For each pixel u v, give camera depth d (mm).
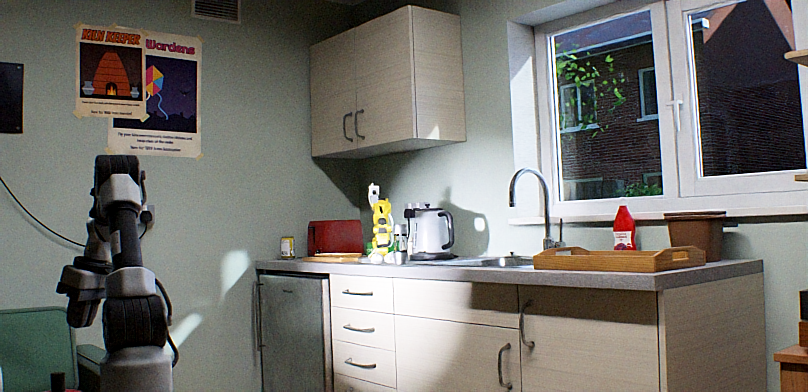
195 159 3141
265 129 3375
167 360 894
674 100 2436
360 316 2678
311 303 2882
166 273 3022
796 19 2130
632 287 1704
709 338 1811
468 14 3056
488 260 2719
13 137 2662
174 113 3091
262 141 3361
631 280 1707
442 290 2312
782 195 2162
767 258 2036
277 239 3377
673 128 2471
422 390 2389
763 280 2040
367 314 2642
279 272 3251
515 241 2838
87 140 2845
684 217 2041
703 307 1799
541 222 2700
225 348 3169
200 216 3139
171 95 3087
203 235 3142
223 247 3199
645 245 2370
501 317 2104
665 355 1673
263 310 3215
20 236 2656
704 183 2388
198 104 3165
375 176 3586
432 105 2949
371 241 3611
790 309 1979
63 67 2798
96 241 1166
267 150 3375
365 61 3141
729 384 1871
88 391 2411
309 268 2894
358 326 2688
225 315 3181
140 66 3004
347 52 3255
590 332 1849
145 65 3019
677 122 2421
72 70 2821
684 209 2436
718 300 1853
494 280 2073
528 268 2095
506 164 2879
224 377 3155
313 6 3592
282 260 3227
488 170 2960
